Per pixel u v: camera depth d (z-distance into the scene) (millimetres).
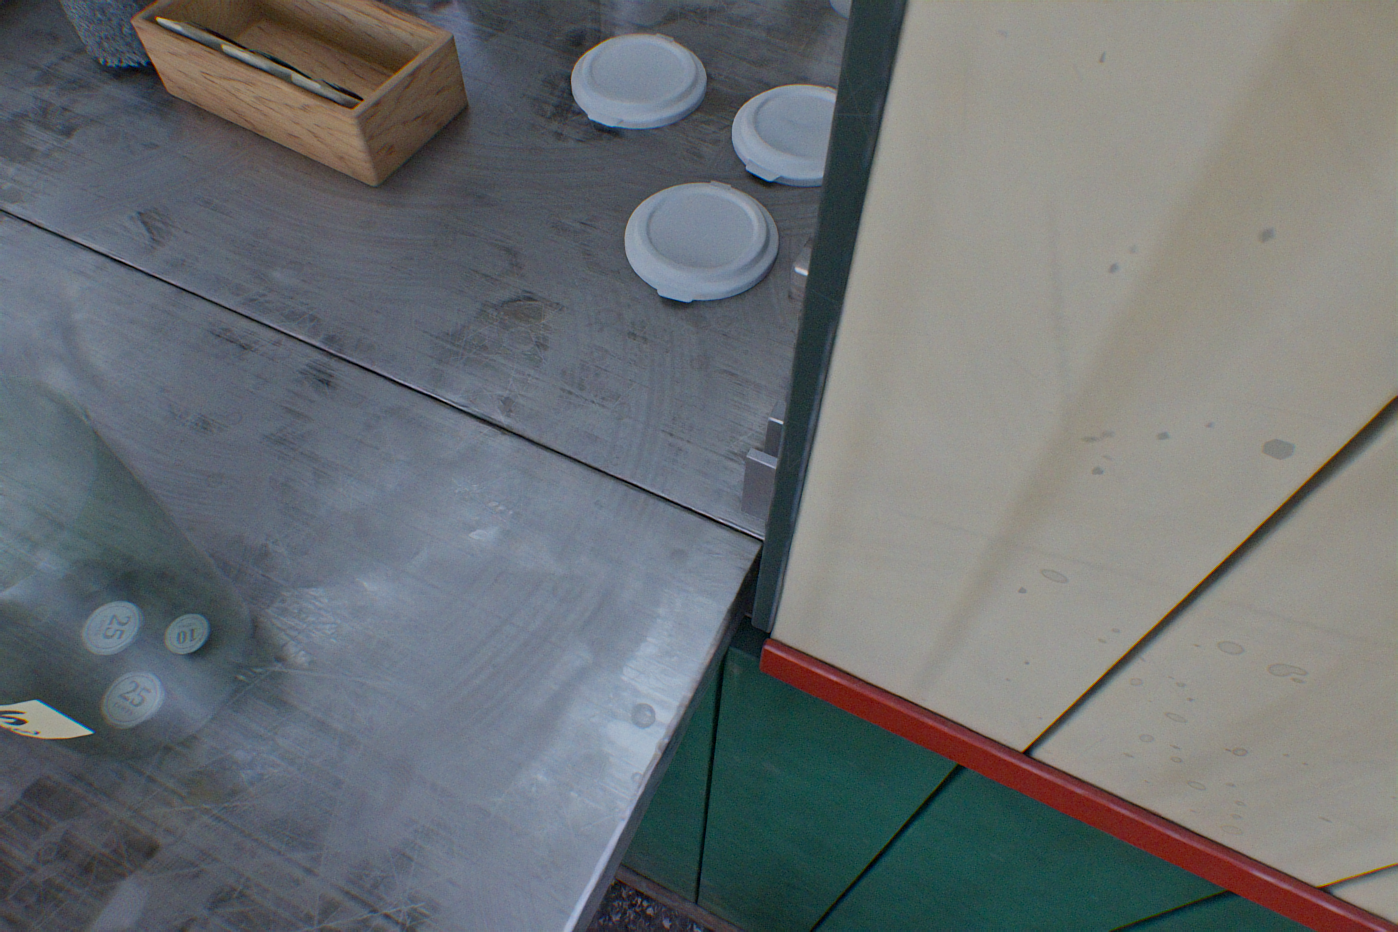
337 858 370
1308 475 219
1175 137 172
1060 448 249
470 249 541
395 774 387
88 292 520
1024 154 188
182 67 575
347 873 367
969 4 171
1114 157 181
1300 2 148
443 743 394
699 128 599
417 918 359
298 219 552
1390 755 287
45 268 529
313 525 447
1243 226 180
